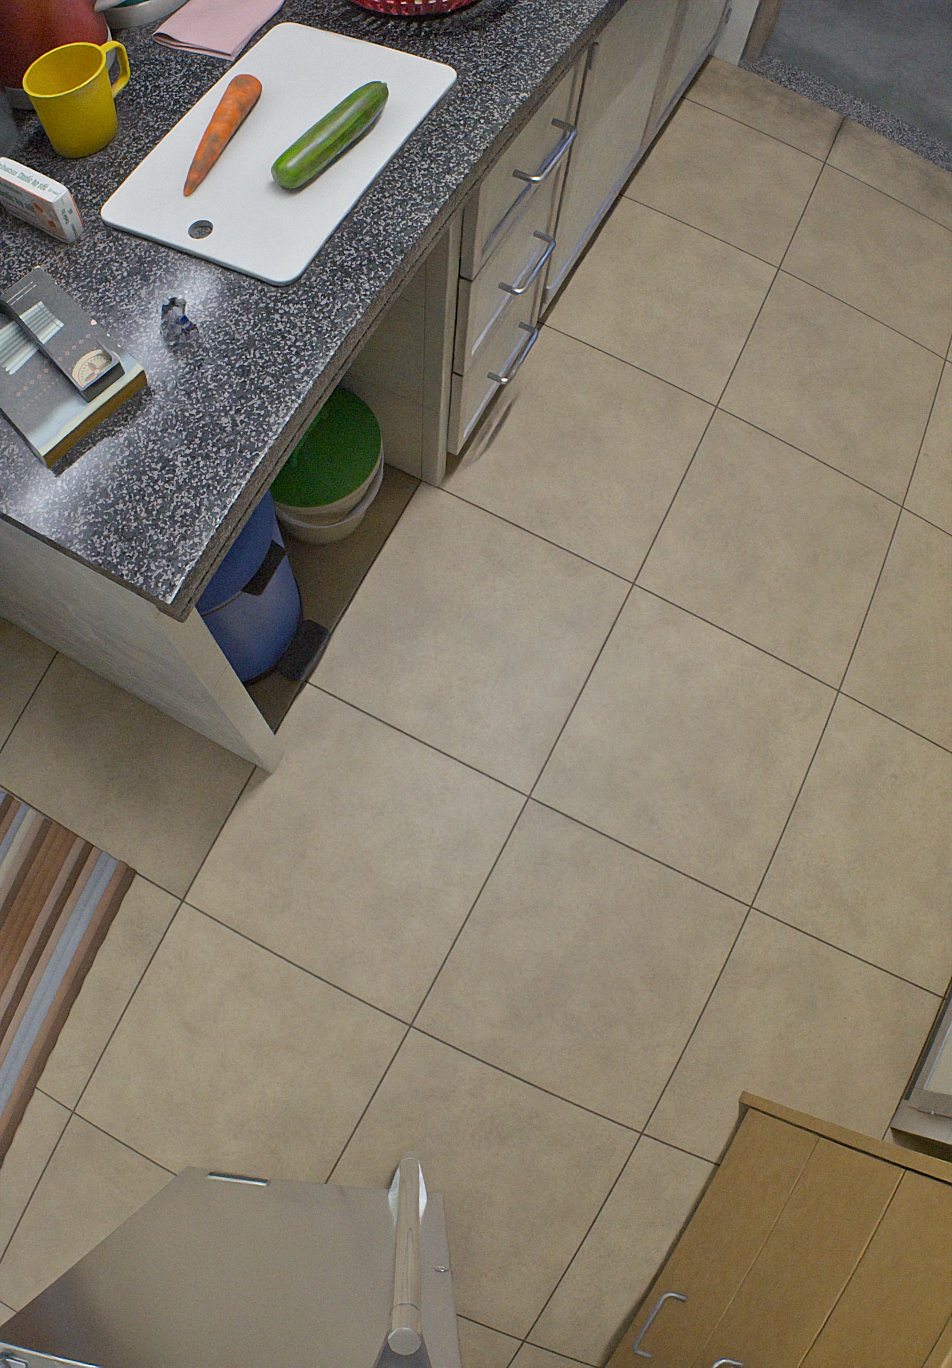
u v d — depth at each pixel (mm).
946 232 1976
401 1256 792
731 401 1792
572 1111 1429
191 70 914
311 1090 1418
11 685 1567
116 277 828
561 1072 1446
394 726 1586
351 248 847
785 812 1579
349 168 864
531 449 1737
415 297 1218
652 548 1696
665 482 1734
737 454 1760
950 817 1590
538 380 1779
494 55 936
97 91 802
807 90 2084
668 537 1704
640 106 1608
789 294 1878
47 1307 656
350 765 1565
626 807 1569
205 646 988
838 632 1673
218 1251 908
